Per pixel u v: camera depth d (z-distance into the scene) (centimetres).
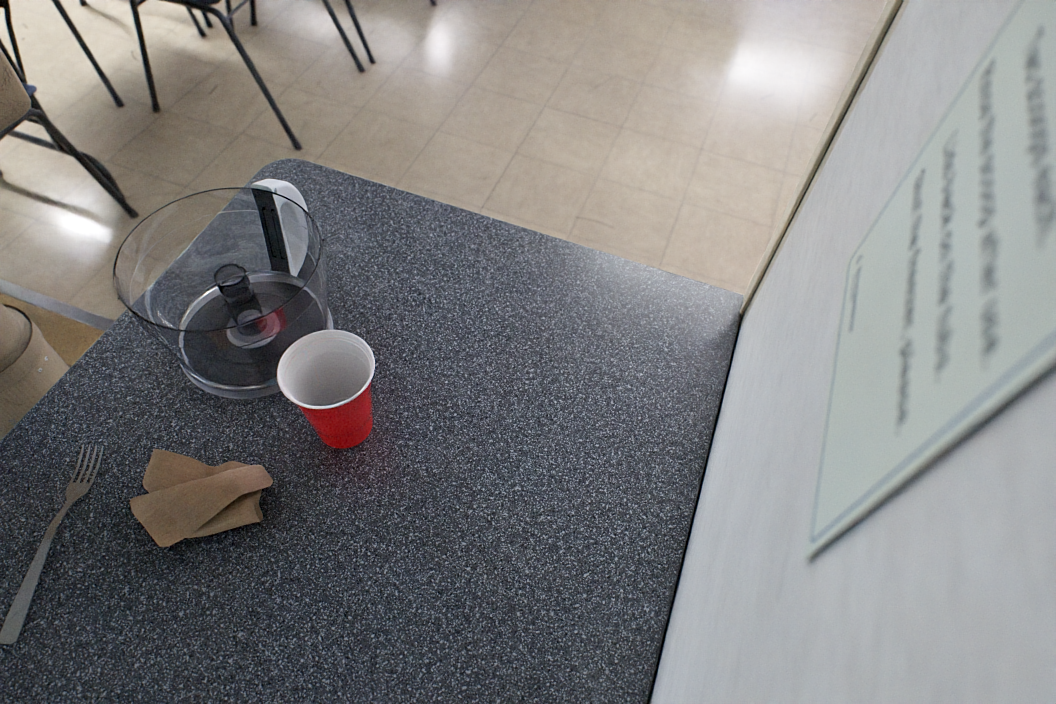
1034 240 21.5
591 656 64.4
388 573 67.8
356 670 62.6
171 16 273.2
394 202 98.6
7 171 216.9
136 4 206.9
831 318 44.5
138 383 78.7
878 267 36.8
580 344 85.7
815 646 28.8
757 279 84.7
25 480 71.3
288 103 245.4
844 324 39.7
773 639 34.5
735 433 65.9
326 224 95.2
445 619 65.6
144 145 227.8
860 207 46.8
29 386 99.4
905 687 20.9
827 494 32.7
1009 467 19.3
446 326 86.1
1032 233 21.8
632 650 65.0
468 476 74.4
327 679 62.0
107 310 187.8
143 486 71.6
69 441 74.1
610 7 297.4
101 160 222.4
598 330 87.1
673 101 259.8
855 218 47.2
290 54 263.0
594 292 90.8
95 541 68.0
